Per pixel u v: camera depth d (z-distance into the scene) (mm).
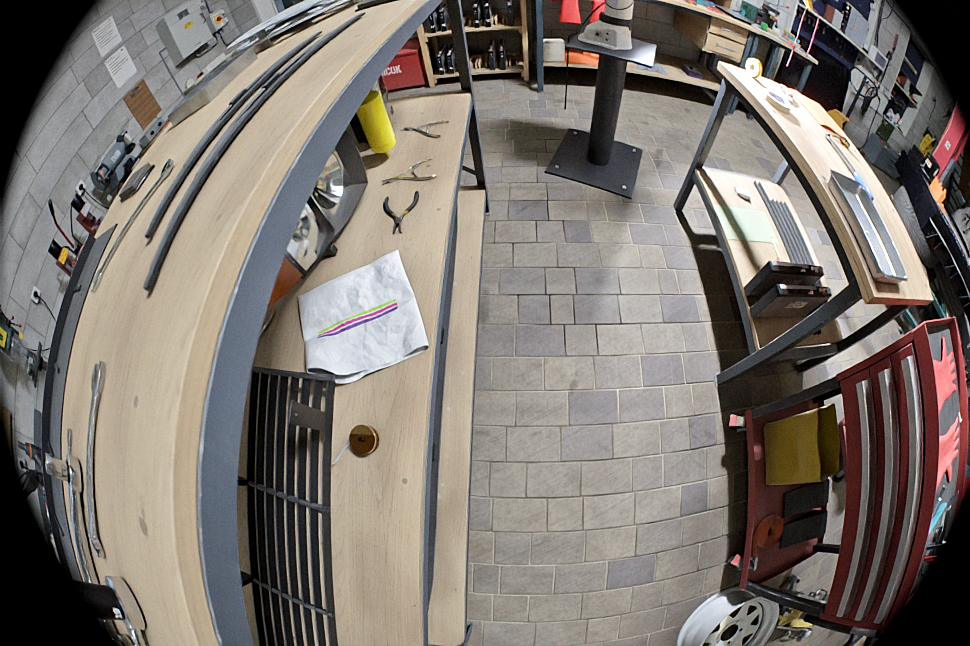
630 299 1247
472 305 1118
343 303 600
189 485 91
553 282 1304
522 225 1437
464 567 757
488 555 888
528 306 1267
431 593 717
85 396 100
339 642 318
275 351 580
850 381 420
